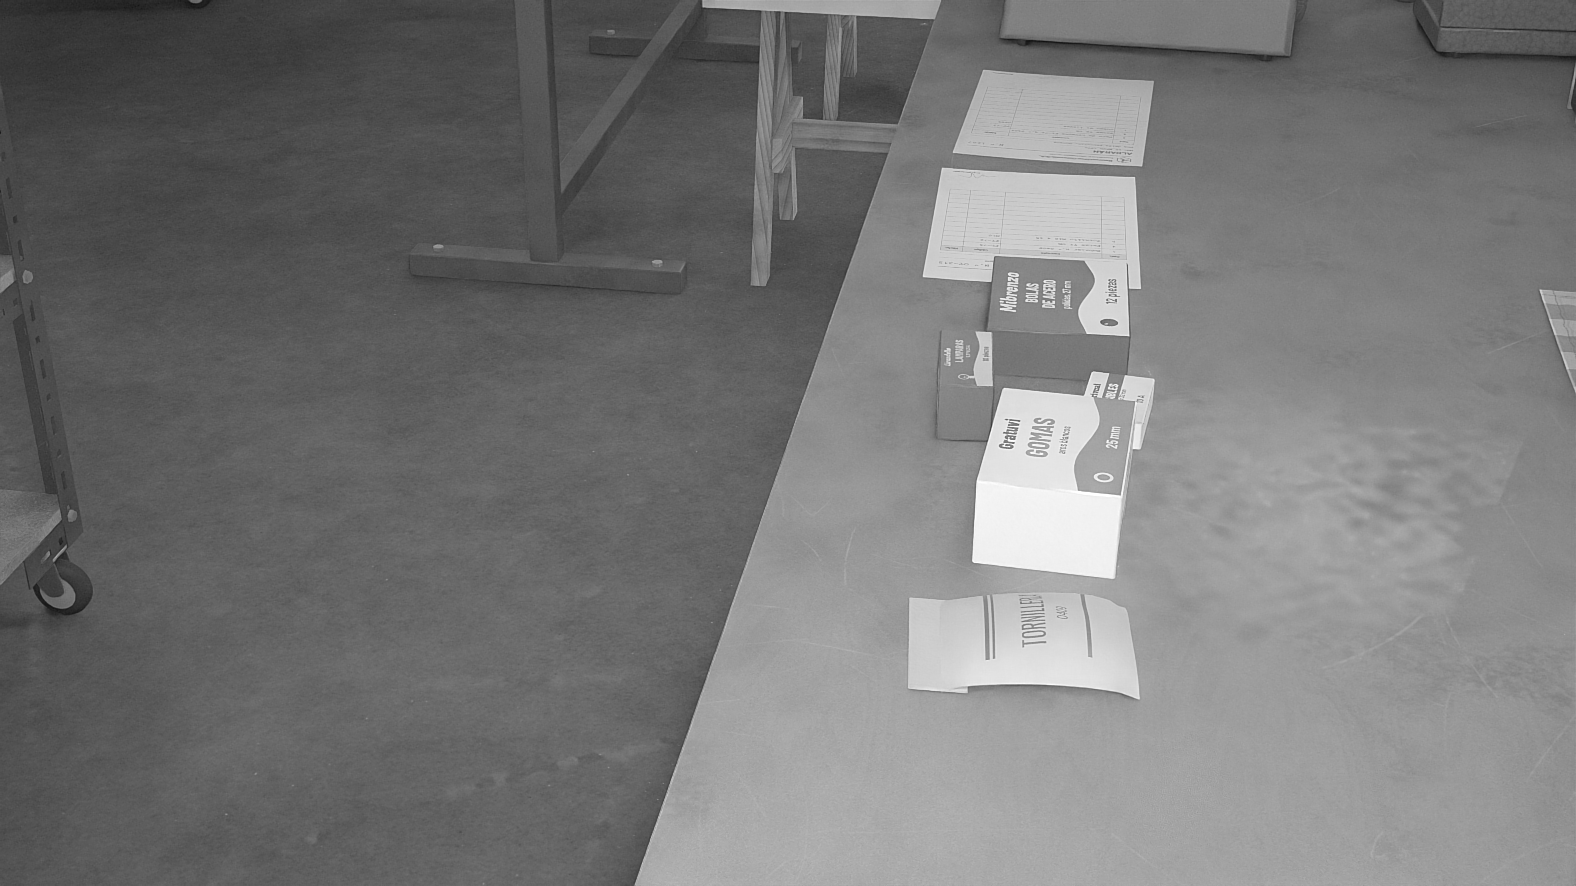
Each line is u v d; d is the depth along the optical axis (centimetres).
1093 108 172.5
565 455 295.9
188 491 286.2
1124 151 163.5
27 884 214.2
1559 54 183.6
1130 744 95.3
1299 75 180.6
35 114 421.8
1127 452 109.6
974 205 153.4
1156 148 164.4
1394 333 134.4
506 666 249.3
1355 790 92.4
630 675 247.8
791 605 105.5
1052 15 184.9
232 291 345.3
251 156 401.2
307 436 300.5
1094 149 163.9
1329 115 171.5
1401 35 191.0
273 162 398.4
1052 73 180.8
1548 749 95.1
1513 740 95.7
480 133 413.2
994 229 149.3
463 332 331.7
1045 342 127.2
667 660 250.6
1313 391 127.0
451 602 261.7
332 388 314.1
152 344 327.3
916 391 126.7
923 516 113.4
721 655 101.5
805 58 456.4
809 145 351.9
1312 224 150.6
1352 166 161.1
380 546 273.6
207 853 218.6
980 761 94.1
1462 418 123.9
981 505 107.4
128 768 231.4
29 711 240.8
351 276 351.0
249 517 280.1
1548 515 113.9
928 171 159.7
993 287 132.7
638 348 326.9
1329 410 124.8
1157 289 140.3
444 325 334.0
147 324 333.8
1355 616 104.8
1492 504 114.9
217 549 272.7
